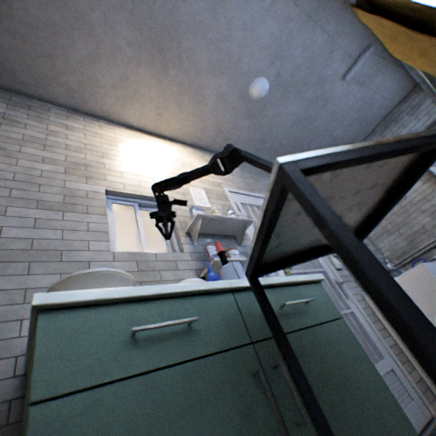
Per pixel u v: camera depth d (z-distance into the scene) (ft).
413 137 1.836
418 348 0.918
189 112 7.771
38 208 4.152
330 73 8.414
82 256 3.951
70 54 5.750
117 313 2.068
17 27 5.145
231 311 2.656
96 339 1.865
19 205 4.023
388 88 9.810
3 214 3.795
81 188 4.909
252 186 8.900
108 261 4.112
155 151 7.260
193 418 1.820
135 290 2.208
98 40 5.728
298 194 1.430
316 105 9.236
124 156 6.341
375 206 2.547
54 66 5.818
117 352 1.874
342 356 3.010
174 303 2.390
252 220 6.060
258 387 2.224
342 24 7.311
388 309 1.009
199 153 8.616
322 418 1.881
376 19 2.098
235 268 3.219
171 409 1.792
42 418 1.455
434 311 6.038
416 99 10.140
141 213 5.725
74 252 3.931
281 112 8.942
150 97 7.047
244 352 2.396
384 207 2.517
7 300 3.081
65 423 1.487
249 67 7.343
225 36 6.525
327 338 3.097
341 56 8.076
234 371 2.217
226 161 3.026
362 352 3.241
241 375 2.223
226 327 2.490
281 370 2.459
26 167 4.607
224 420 1.910
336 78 8.644
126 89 6.688
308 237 2.563
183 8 5.803
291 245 2.571
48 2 5.025
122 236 4.871
